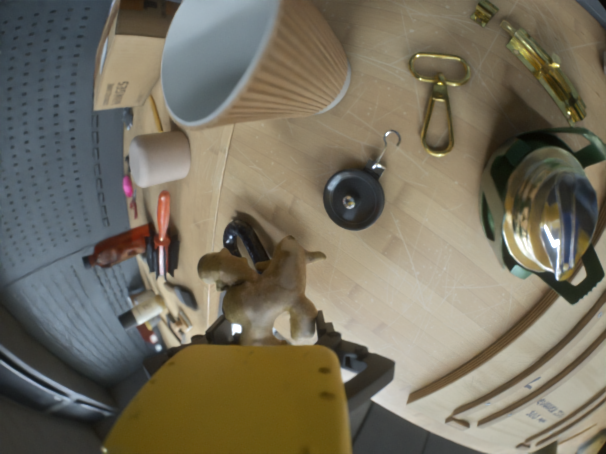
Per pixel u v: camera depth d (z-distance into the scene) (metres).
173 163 0.268
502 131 0.091
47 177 0.317
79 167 0.404
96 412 0.596
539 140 0.072
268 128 0.199
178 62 0.102
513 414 0.088
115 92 0.256
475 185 0.116
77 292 0.547
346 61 0.121
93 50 0.248
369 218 0.161
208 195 0.290
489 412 0.117
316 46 0.078
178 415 0.050
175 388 0.067
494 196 0.079
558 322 0.070
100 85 0.212
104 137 0.433
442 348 0.162
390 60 0.118
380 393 0.228
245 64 0.140
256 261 0.231
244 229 0.239
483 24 0.063
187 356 0.098
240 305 0.159
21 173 0.229
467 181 0.119
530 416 0.075
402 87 0.122
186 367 0.086
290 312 0.164
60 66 0.217
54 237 0.401
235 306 0.159
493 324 0.126
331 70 0.105
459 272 0.139
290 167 0.200
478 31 0.070
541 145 0.073
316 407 0.061
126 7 0.128
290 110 0.117
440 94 0.104
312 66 0.086
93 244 0.562
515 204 0.076
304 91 0.100
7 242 0.226
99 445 0.463
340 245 0.196
